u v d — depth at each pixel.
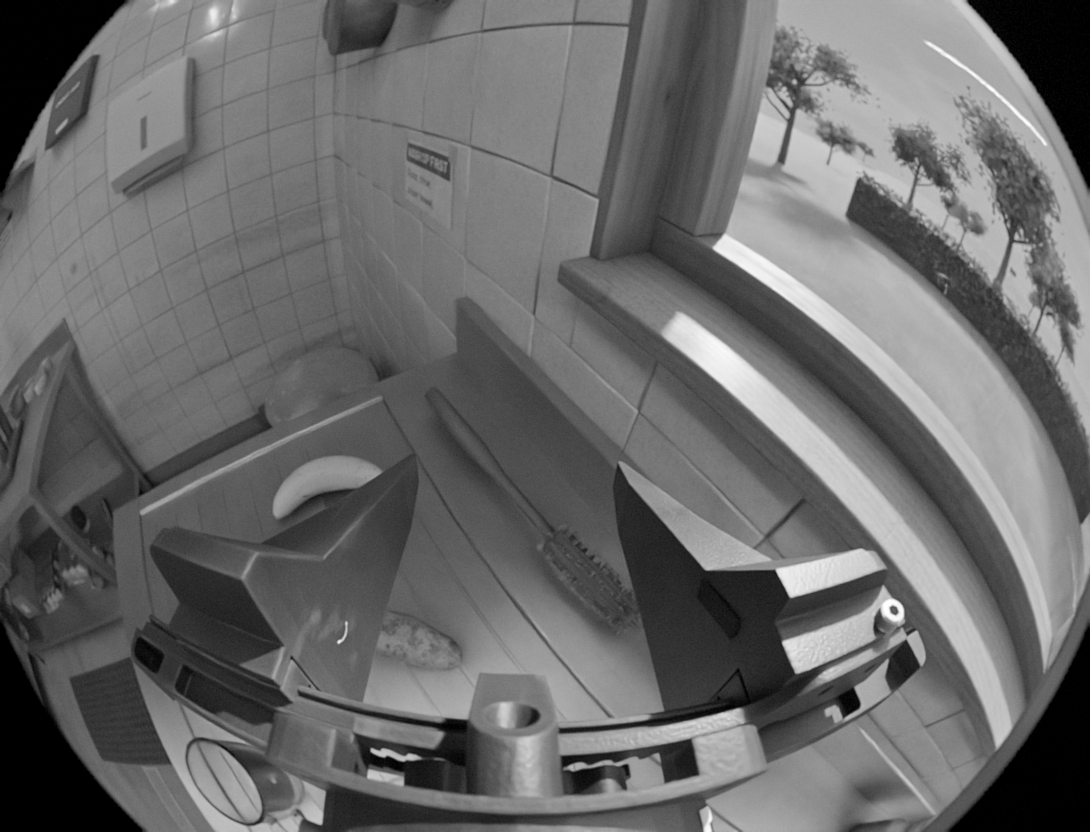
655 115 0.242
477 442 0.445
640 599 0.101
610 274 0.309
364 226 0.894
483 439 0.493
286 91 0.715
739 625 0.059
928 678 0.137
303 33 0.586
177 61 0.299
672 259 0.334
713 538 0.083
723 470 0.295
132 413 0.929
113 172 0.370
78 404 0.668
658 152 0.272
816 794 0.185
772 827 0.167
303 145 0.894
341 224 1.148
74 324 0.541
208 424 1.249
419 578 0.372
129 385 0.870
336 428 0.482
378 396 0.520
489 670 0.318
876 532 0.169
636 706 0.297
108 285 0.622
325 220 1.131
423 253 0.623
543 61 0.257
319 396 0.873
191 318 0.973
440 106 0.412
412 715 0.050
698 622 0.072
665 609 0.087
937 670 0.130
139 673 0.174
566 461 0.444
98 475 0.851
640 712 0.292
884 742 0.158
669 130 0.260
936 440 0.180
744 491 0.283
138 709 0.434
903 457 0.208
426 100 0.432
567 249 0.346
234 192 0.834
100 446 0.828
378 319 1.069
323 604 0.065
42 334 0.391
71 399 0.627
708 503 0.320
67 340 0.523
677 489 0.347
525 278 0.417
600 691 0.307
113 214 0.504
